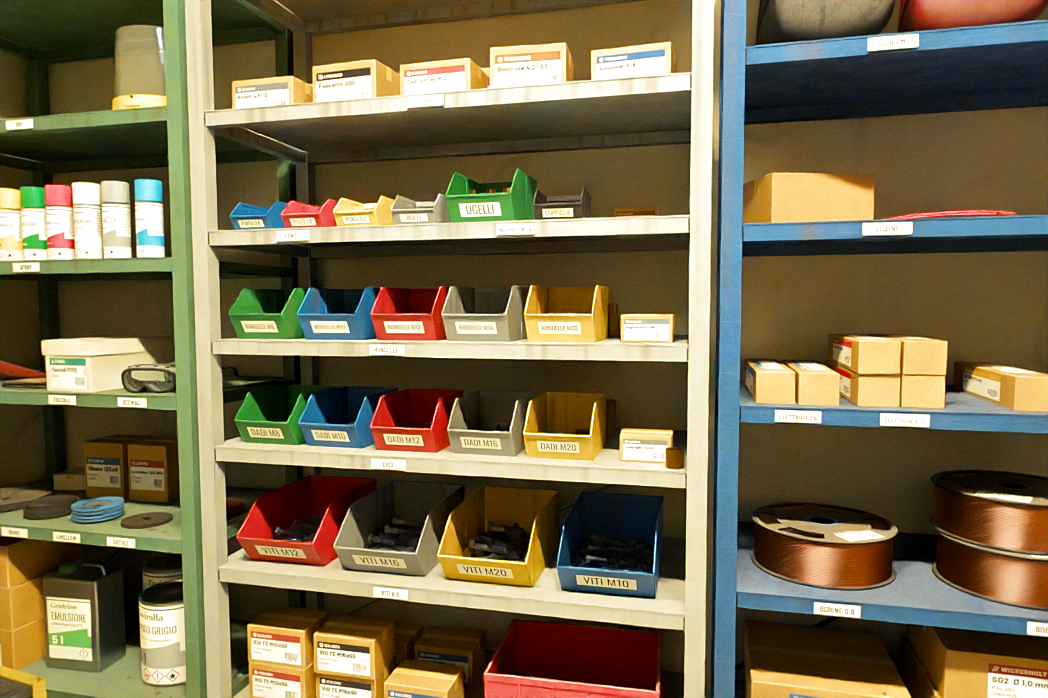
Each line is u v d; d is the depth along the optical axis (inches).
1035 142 67.81
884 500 73.05
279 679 72.61
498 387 82.41
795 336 74.16
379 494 76.17
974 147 69.08
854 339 57.38
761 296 74.73
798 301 73.87
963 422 52.84
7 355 92.36
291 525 77.45
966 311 70.14
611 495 73.78
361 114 63.13
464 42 80.82
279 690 72.69
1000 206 68.86
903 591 57.42
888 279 71.67
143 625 76.33
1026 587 54.22
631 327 60.83
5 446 92.26
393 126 72.14
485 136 76.52
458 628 80.95
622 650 74.45
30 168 92.34
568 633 75.57
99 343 73.48
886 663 63.28
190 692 71.19
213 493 69.06
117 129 76.26
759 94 66.91
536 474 61.14
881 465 72.91
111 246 73.09
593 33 77.25
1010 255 68.91
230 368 91.00
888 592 57.23
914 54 52.90
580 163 78.48
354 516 70.66
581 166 78.47
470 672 75.80
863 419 54.51
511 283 81.25
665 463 59.40
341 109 63.43
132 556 96.60
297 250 82.79
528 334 62.40
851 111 69.89
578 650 75.45
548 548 70.68
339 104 63.45
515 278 81.10
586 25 77.38
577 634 75.37
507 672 73.65
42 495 83.65
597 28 77.12
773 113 71.64
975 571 56.55
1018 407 53.37
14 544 79.22
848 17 55.48
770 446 75.46
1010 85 64.37
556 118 69.23
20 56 91.38
